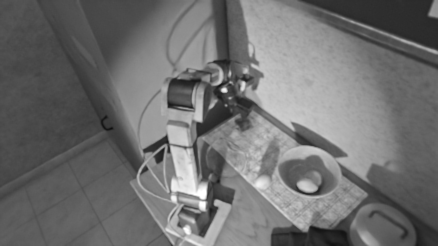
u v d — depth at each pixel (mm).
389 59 639
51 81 1695
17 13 1415
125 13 798
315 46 784
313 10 701
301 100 943
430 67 580
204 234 811
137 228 1667
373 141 793
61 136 1933
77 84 1804
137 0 799
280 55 913
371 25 615
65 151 2016
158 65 963
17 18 1426
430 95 609
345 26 656
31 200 1866
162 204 911
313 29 760
